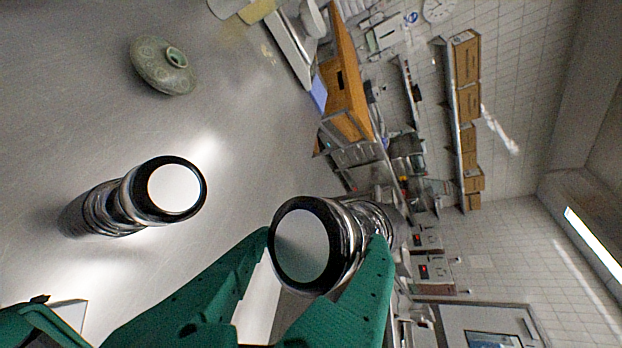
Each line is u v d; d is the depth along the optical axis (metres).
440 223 4.289
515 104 2.749
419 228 3.756
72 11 0.248
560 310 2.776
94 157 0.233
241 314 0.342
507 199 3.976
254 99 0.522
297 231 0.100
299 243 0.098
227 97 0.440
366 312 0.063
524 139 3.080
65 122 0.220
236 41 0.517
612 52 2.055
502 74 2.526
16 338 0.090
